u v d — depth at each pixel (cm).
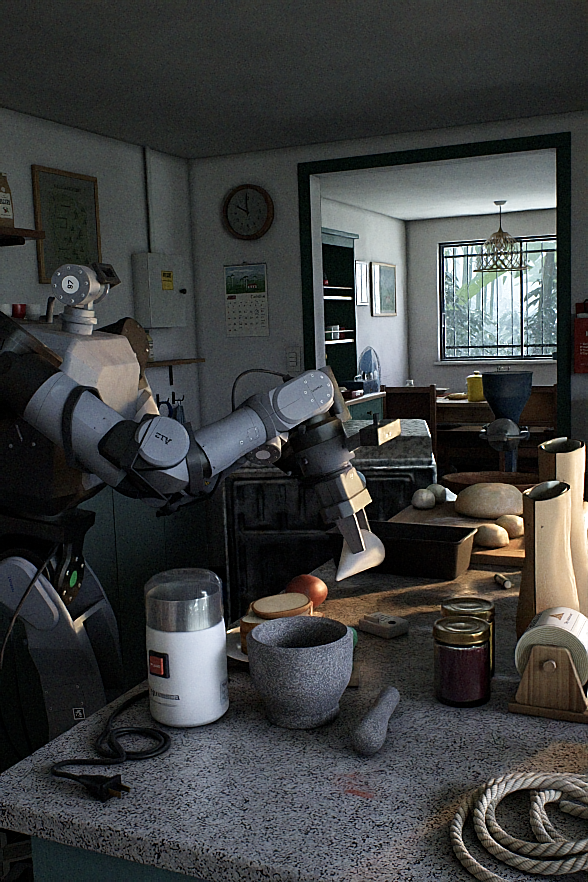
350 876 78.8
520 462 772.7
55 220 369.2
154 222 436.8
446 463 704.2
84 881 95.2
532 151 396.3
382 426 137.8
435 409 665.6
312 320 445.3
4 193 324.2
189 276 466.6
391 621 138.7
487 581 165.1
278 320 453.5
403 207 692.1
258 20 255.3
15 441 146.9
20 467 148.2
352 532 142.8
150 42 271.4
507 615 145.9
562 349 398.1
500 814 87.7
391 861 80.7
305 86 328.2
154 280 421.1
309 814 88.9
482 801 86.6
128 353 160.2
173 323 436.4
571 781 89.5
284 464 166.5
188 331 466.6
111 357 152.0
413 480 314.8
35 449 146.5
